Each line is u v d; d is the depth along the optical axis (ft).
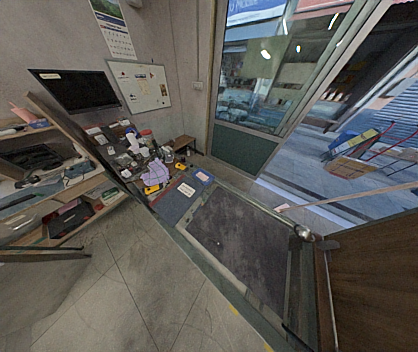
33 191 2.226
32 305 2.058
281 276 1.130
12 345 2.069
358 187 5.917
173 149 5.766
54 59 2.278
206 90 4.482
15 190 2.230
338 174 6.700
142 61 3.596
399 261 0.711
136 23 3.025
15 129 1.988
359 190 5.746
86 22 2.372
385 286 0.722
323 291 1.051
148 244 3.610
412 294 0.608
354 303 0.836
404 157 5.946
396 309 0.638
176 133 6.801
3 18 1.711
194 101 5.238
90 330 2.275
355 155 6.691
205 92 4.569
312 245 1.392
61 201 2.382
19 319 1.902
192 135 7.039
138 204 4.724
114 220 4.151
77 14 2.235
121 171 2.166
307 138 10.911
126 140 3.373
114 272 3.029
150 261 3.269
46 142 2.743
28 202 2.029
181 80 4.953
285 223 1.643
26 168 2.482
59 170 2.758
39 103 2.077
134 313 2.494
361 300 0.806
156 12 3.247
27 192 2.200
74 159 3.097
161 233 3.892
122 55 3.121
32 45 2.014
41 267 2.154
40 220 3.356
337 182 6.174
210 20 3.036
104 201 3.541
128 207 4.593
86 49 2.559
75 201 3.530
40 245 3.177
